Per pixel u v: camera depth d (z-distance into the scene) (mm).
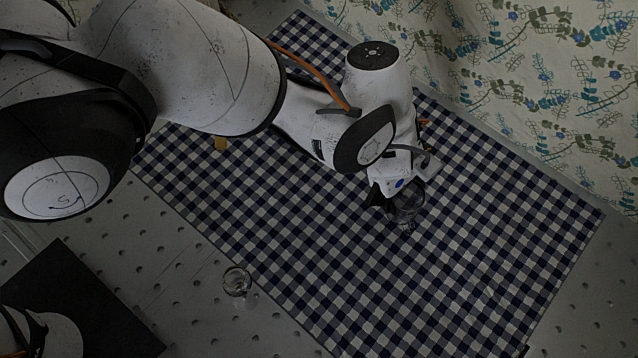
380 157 731
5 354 629
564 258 941
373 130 634
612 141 874
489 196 994
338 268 925
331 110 630
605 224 973
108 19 371
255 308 891
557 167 1015
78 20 1116
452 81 1046
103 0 385
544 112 933
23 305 841
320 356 869
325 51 1149
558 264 935
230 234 950
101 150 342
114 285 905
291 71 1122
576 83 839
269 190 992
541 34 818
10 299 845
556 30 794
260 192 990
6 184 318
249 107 456
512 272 927
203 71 402
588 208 986
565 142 951
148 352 812
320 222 964
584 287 930
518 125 1005
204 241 944
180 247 938
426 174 744
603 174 943
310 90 681
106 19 372
